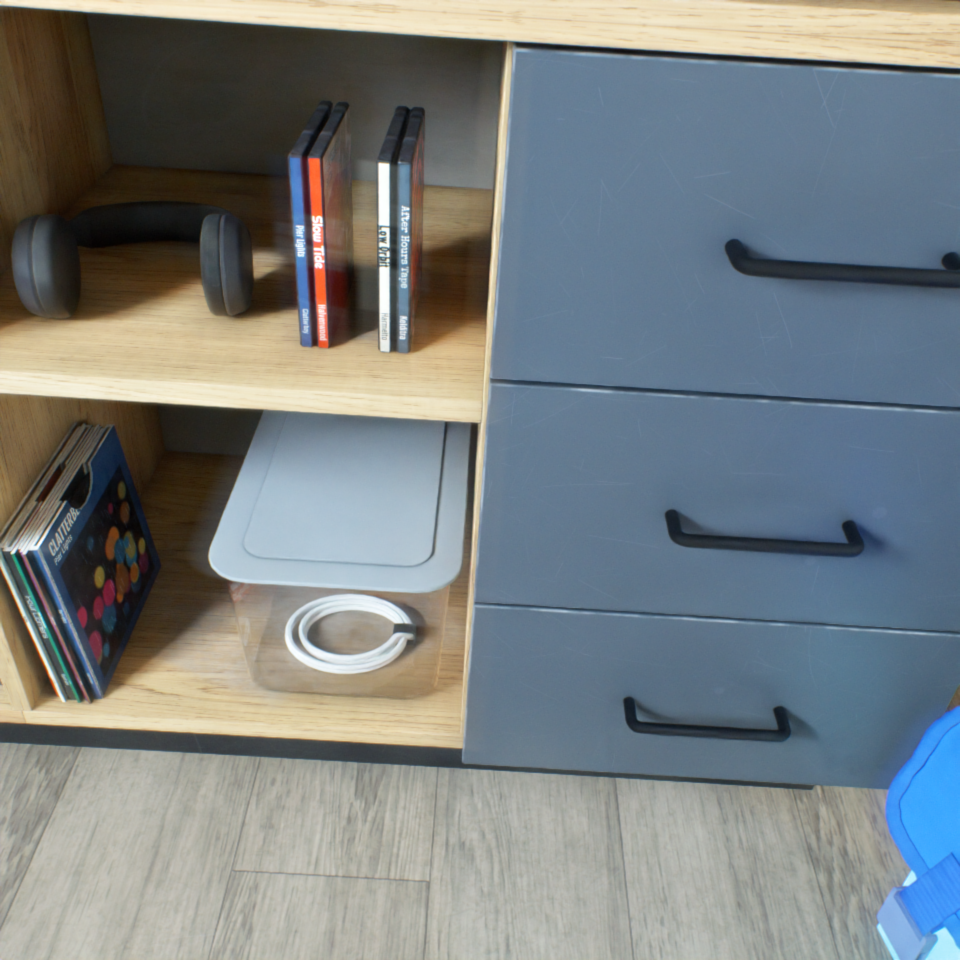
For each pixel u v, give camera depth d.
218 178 0.963
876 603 0.728
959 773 0.658
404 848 0.906
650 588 0.726
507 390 0.624
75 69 0.878
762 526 0.686
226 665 0.922
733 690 0.793
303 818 0.926
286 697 0.895
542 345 0.603
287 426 0.958
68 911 0.842
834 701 0.797
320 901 0.860
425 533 0.837
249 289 0.707
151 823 0.914
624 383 0.618
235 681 0.907
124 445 1.056
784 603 0.731
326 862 0.891
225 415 1.163
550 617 0.749
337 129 0.664
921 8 0.492
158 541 1.061
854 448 0.643
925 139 0.520
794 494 0.668
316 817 0.928
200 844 0.899
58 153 0.853
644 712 0.814
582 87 0.509
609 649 0.768
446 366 0.687
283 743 0.965
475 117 0.940
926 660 0.764
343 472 0.902
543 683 0.795
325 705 0.890
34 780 0.945
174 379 0.653
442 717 0.886
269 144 0.963
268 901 0.858
